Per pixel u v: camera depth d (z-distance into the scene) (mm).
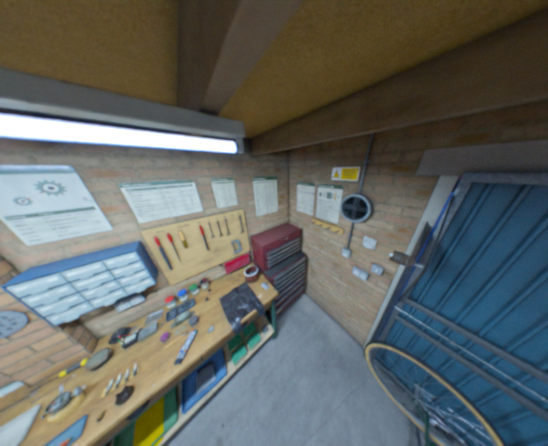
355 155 1055
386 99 462
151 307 1137
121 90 490
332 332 1693
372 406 1163
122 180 830
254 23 132
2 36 291
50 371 791
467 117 628
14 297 614
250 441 1022
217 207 1264
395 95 443
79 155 707
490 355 767
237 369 1392
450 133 678
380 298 1214
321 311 1944
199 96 290
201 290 1348
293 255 1792
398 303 1061
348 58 364
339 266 1496
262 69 399
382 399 1197
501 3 247
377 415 1120
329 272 1650
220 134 370
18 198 630
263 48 160
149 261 987
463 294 786
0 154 580
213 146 362
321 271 1765
